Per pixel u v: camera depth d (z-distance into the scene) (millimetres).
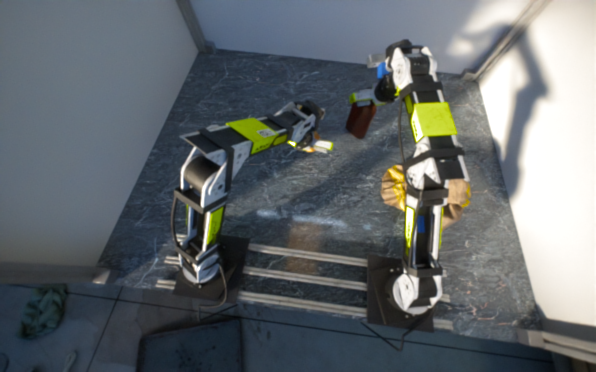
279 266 681
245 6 888
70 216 582
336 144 865
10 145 450
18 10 437
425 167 419
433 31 883
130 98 718
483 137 892
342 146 862
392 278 609
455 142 415
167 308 1295
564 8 678
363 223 740
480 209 768
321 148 683
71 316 1269
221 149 333
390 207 765
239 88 973
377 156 846
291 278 649
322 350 1227
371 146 864
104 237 688
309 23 916
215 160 328
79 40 551
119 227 719
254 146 387
